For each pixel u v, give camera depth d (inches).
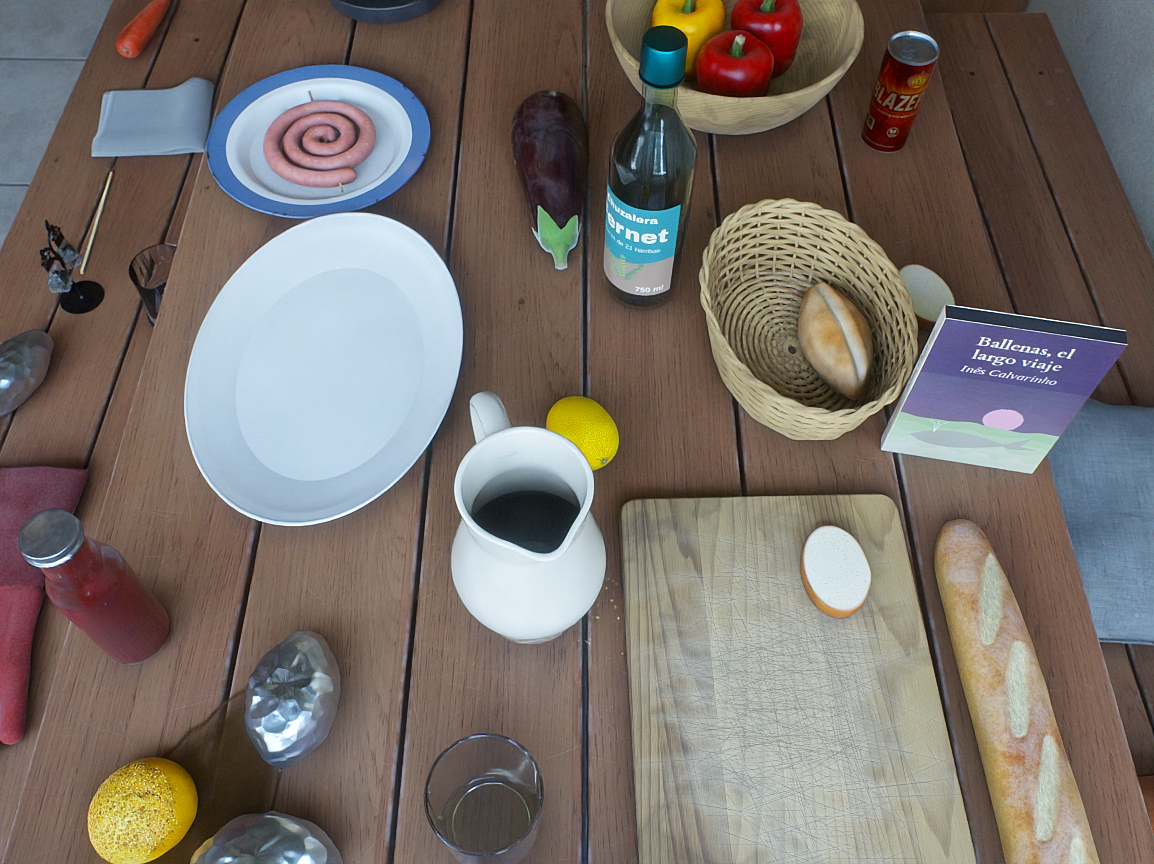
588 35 50.15
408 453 36.13
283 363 38.95
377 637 33.52
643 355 39.76
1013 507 36.36
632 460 37.23
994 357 32.33
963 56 67.94
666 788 30.27
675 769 30.57
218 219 43.32
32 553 27.17
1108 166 62.53
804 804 30.07
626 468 37.04
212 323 38.99
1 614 45.19
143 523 35.64
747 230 40.32
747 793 30.22
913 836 29.63
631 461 37.20
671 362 39.60
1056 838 28.59
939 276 41.34
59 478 48.71
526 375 39.19
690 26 44.69
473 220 43.46
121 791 29.42
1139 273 57.95
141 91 64.78
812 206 39.86
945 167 45.49
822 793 30.25
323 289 40.92
